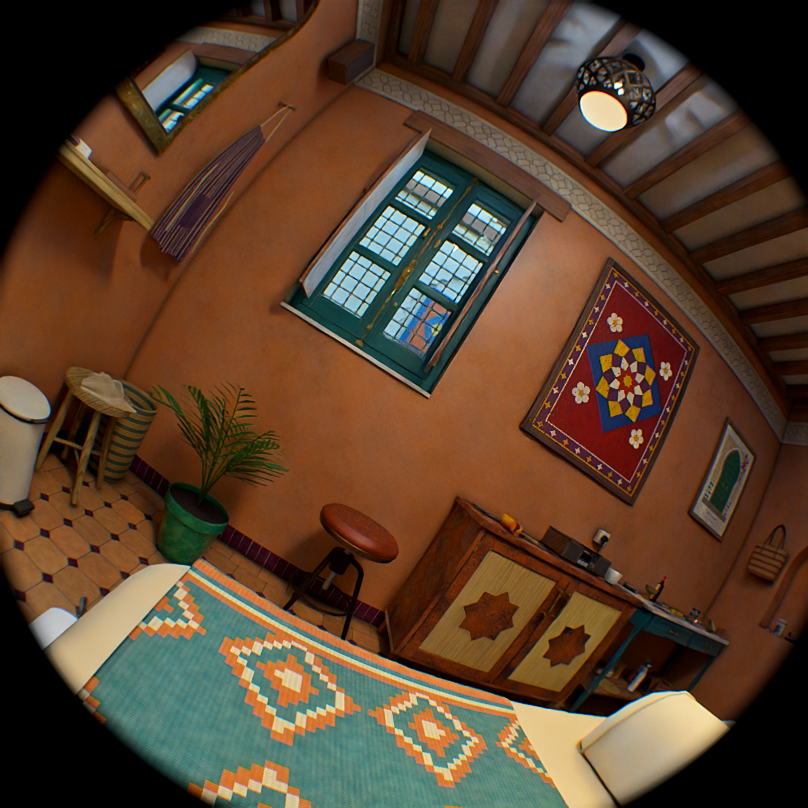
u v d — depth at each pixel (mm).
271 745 159
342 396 1767
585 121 1651
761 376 2196
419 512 1828
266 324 1708
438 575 1533
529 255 1880
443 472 1839
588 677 1770
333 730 203
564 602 1518
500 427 1874
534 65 1437
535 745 277
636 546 2023
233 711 170
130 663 147
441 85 1790
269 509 1728
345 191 1739
